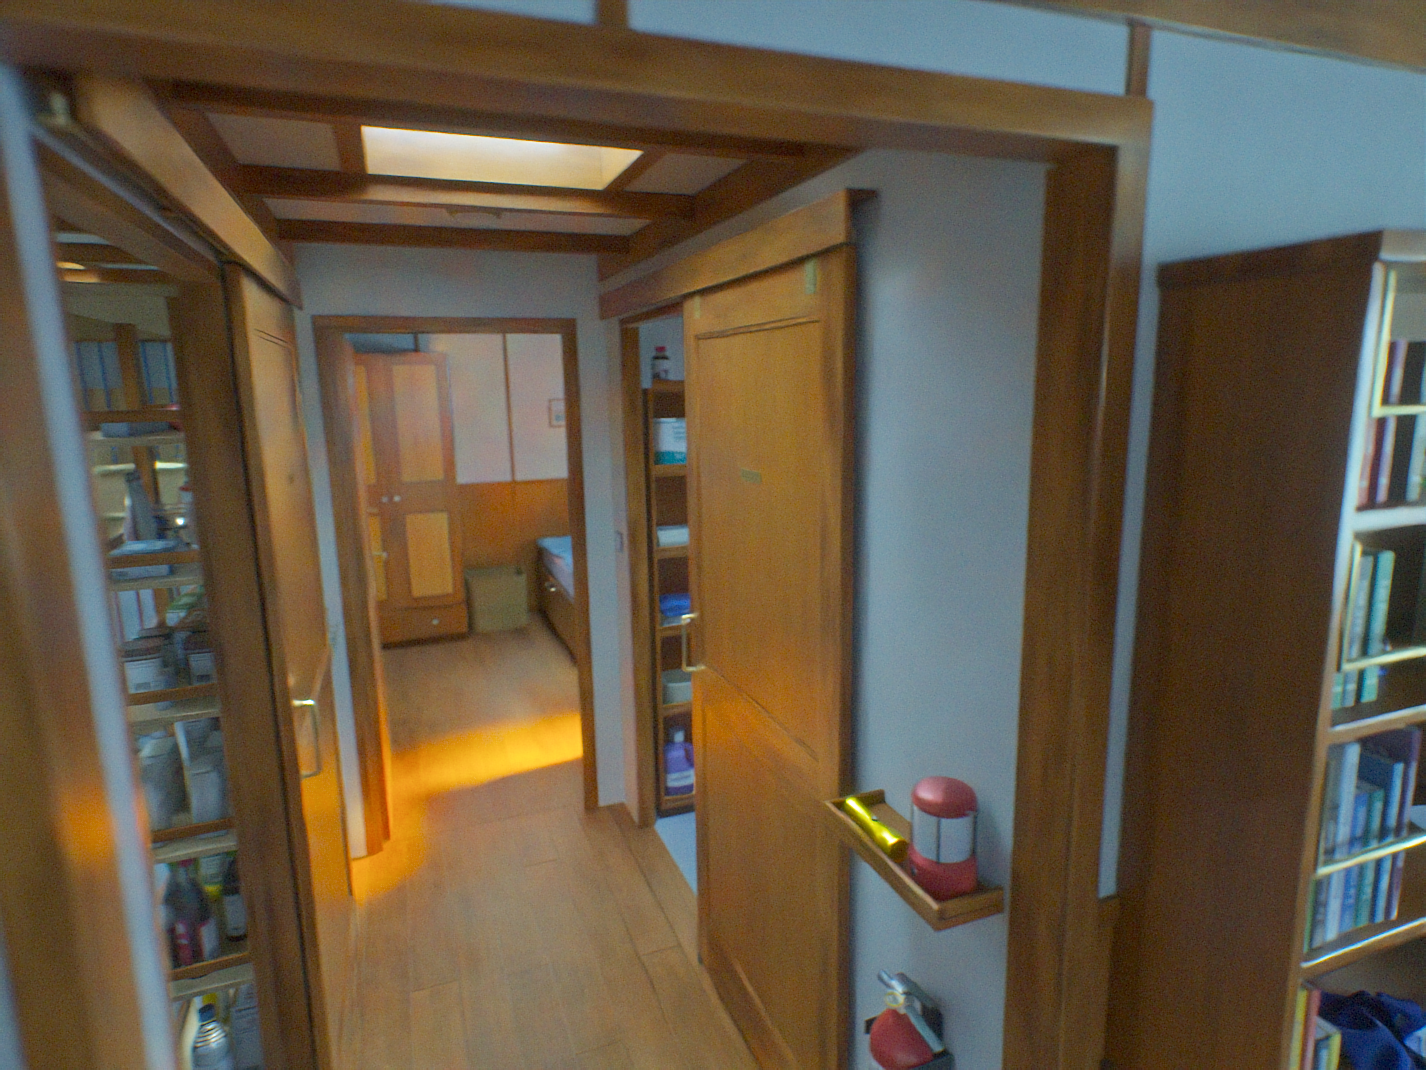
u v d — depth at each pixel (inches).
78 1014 27.20
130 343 86.78
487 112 53.81
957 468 49.39
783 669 71.87
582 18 28.41
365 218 93.21
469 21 26.71
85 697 28.91
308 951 70.24
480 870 120.25
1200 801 39.89
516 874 119.06
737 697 81.99
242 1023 79.37
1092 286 38.82
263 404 65.07
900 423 54.53
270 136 62.53
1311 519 33.98
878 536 58.17
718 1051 87.10
